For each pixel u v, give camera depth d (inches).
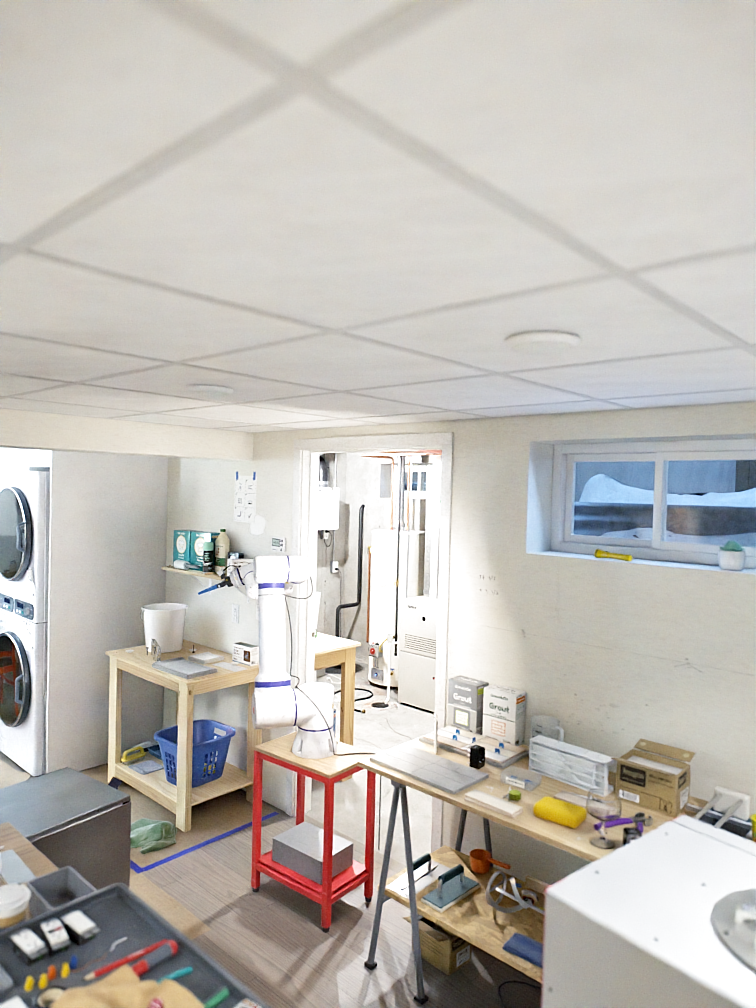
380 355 64.71
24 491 168.03
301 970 102.18
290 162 26.84
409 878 97.74
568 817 82.85
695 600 93.30
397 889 103.14
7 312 51.90
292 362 69.48
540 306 46.48
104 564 173.65
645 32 18.81
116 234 35.07
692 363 64.68
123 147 25.99
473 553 118.03
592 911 50.14
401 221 32.43
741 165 26.14
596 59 20.02
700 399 87.98
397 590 240.83
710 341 55.50
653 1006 45.82
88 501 170.10
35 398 105.08
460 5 17.95
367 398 95.27
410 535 245.70
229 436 155.20
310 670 151.93
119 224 33.71
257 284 43.09
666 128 23.66
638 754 94.51
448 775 96.29
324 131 24.45
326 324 53.08
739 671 89.58
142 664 153.24
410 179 28.03
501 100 22.24
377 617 248.80
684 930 48.21
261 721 114.32
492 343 58.32
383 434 132.27
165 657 159.99
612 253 35.97
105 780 165.71
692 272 38.66
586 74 20.75
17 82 21.93
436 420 122.18
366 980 100.44
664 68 20.36
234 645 157.87
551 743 98.41
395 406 103.47
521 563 111.64
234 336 58.16
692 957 45.39
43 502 164.04
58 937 55.81
